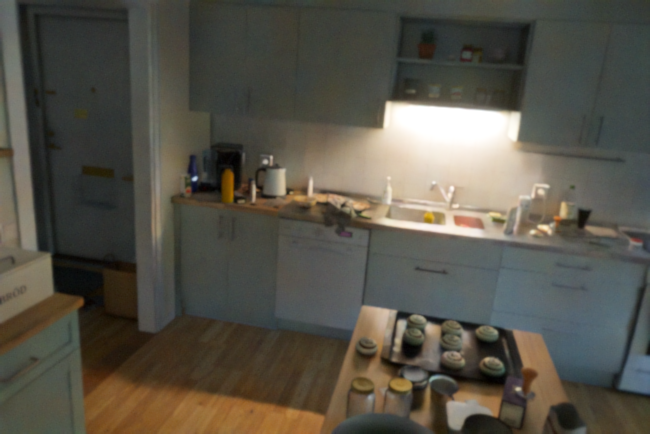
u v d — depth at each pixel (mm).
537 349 1766
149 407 2652
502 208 3509
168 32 3068
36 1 3863
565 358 3096
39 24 4052
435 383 1449
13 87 1980
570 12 2842
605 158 3255
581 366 3088
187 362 3079
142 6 2772
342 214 3129
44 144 4279
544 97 2961
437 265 3119
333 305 3314
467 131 3429
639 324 2921
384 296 3245
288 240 3265
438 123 3456
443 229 3069
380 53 3093
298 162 3737
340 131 3613
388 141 3558
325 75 3197
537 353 1739
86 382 2809
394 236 3130
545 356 1724
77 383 1915
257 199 3450
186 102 3402
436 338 1784
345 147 3634
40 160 4322
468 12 2952
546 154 3321
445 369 1594
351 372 1545
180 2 3161
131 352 3132
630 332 2973
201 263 3470
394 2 3023
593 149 3291
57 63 4106
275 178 3440
